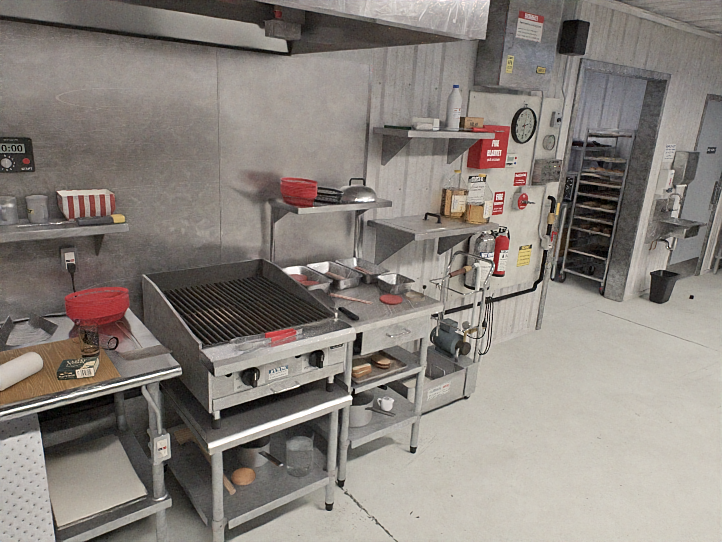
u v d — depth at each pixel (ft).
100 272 7.748
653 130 16.797
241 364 6.181
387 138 10.091
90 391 5.606
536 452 9.851
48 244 7.244
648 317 17.126
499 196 12.769
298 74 8.833
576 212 21.830
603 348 14.568
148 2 7.009
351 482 8.772
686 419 11.278
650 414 11.385
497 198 12.743
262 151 8.801
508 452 9.800
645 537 7.992
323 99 9.245
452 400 11.076
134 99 7.420
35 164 6.912
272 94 8.645
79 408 7.921
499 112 11.977
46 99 6.801
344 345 7.348
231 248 8.920
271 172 9.002
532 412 11.182
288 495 7.417
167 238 8.215
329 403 7.340
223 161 8.437
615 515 8.398
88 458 7.338
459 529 7.918
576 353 14.153
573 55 12.761
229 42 7.965
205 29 7.632
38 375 5.787
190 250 8.492
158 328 7.509
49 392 5.473
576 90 13.638
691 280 21.565
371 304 8.479
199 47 7.765
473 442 10.036
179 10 7.261
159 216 8.052
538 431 10.516
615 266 18.335
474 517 8.171
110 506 6.508
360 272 9.395
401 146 9.815
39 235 6.451
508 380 12.480
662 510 8.573
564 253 19.906
